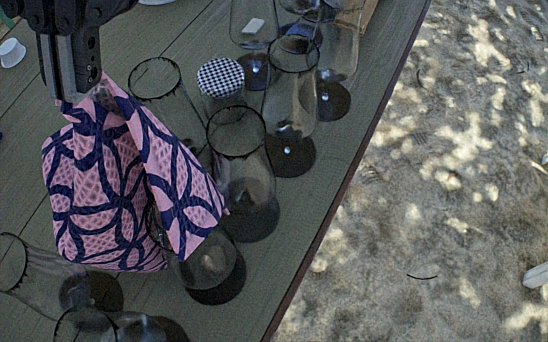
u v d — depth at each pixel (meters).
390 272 1.232
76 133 0.197
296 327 1.147
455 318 1.157
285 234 0.510
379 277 1.223
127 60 0.649
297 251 0.500
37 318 0.443
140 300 0.465
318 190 0.540
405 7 0.729
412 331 1.140
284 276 0.484
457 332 1.135
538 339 1.108
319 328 1.147
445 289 1.202
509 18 1.866
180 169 0.270
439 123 1.510
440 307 1.174
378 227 1.304
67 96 0.175
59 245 0.285
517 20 1.864
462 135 1.487
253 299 0.470
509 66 1.683
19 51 0.649
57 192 0.307
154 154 0.238
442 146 1.463
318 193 0.538
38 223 0.506
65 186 0.308
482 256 1.254
